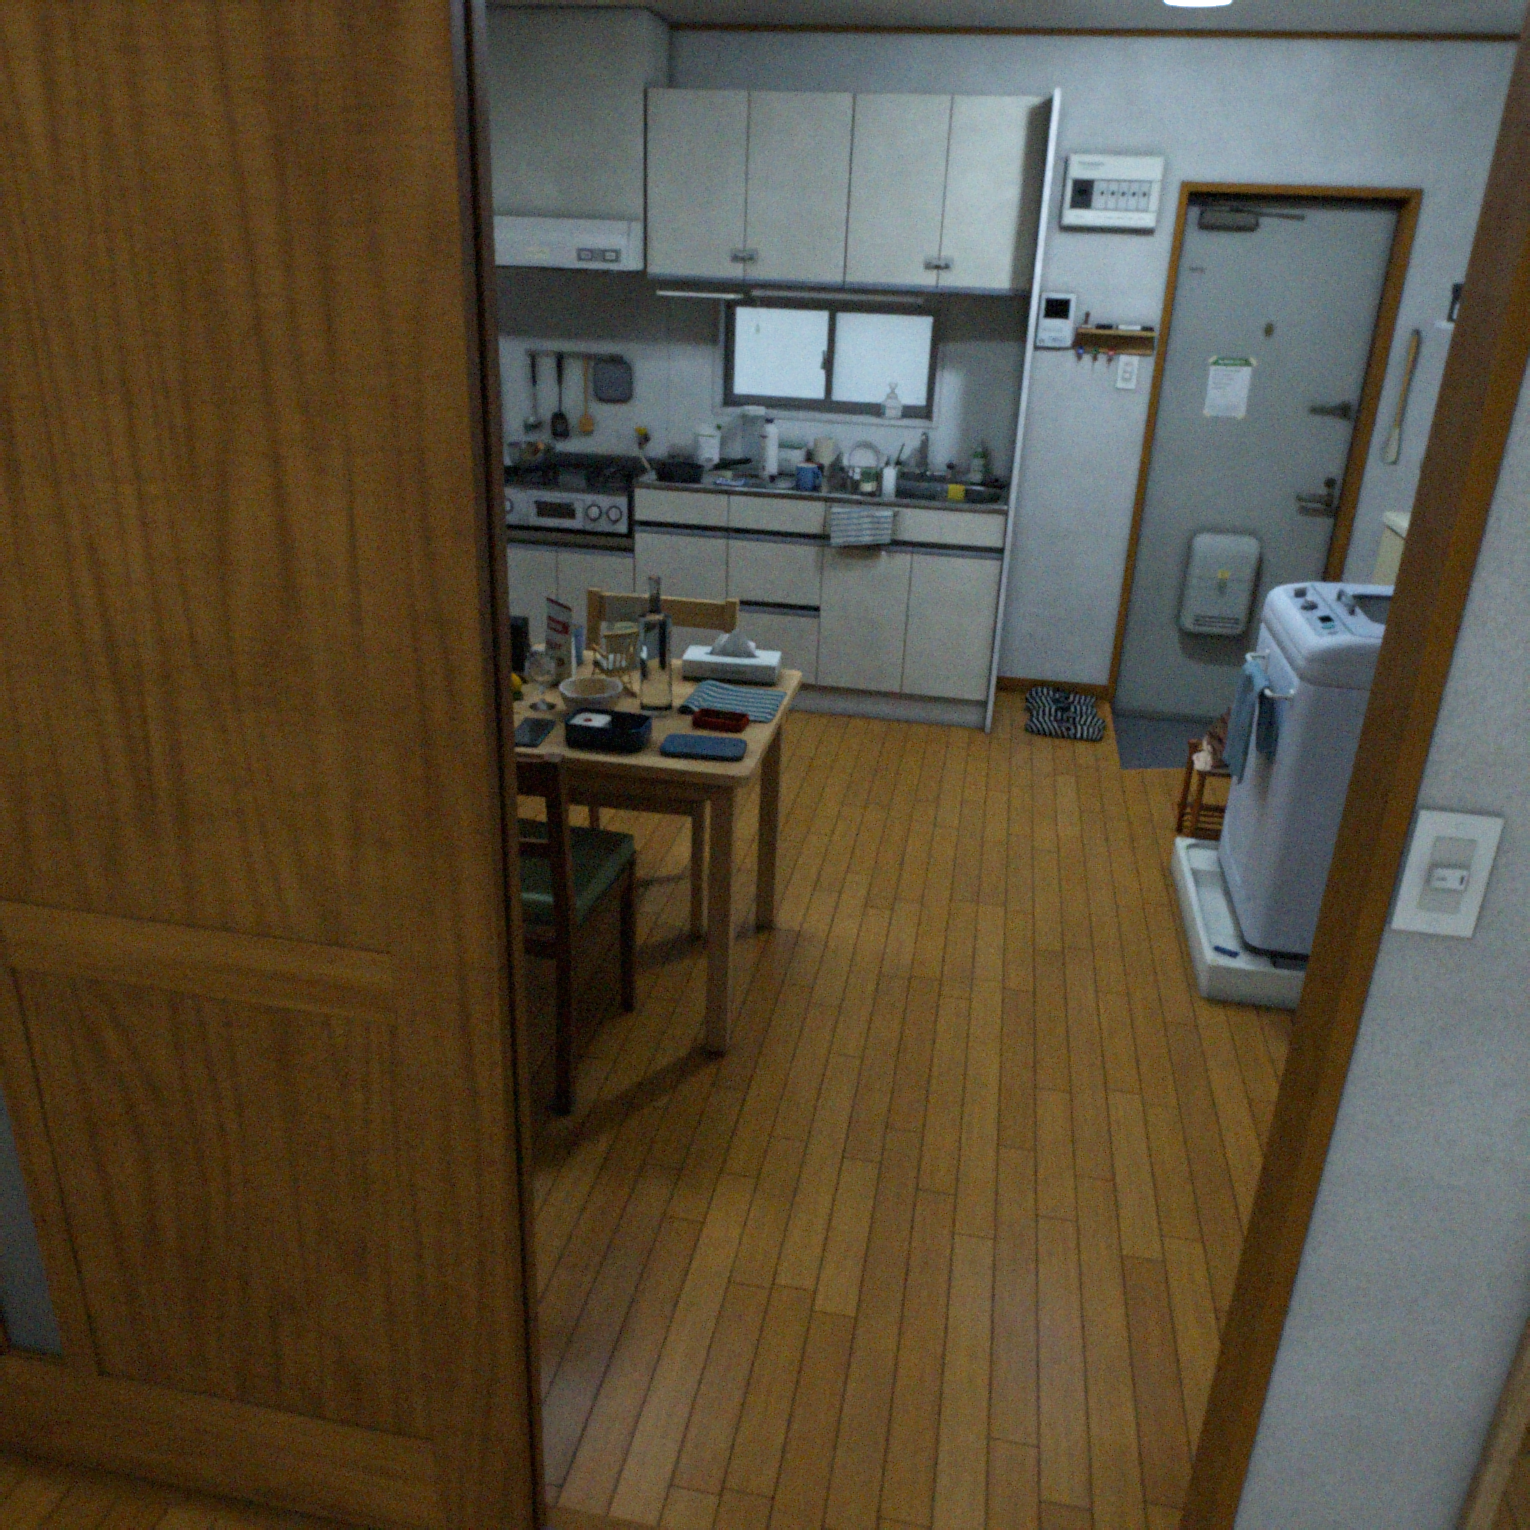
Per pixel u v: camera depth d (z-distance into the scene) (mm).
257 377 1203
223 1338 1711
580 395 5167
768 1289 2235
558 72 4417
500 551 1270
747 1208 2419
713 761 2630
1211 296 4716
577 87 4423
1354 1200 1284
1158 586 5137
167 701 1355
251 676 1324
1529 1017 1179
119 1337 1750
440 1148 1509
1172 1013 3091
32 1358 1805
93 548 1304
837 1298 2222
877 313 4931
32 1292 1763
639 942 3309
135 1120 1592
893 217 4386
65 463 1274
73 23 1115
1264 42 4295
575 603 4958
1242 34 4291
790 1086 2771
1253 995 3135
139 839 1430
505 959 1419
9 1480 1848
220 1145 1580
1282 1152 1336
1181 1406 2040
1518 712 1081
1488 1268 1284
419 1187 1538
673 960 3233
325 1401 1719
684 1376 2059
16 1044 1577
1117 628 5097
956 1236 2371
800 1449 1942
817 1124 2656
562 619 2977
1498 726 1088
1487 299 1008
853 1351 2117
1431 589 1066
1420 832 1128
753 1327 2156
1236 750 3206
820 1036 2949
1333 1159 1272
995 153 4256
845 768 4447
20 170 1172
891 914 3496
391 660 1282
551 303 5054
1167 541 5066
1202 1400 2052
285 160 1124
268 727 1343
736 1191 2461
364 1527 1798
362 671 1298
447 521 1216
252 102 1111
